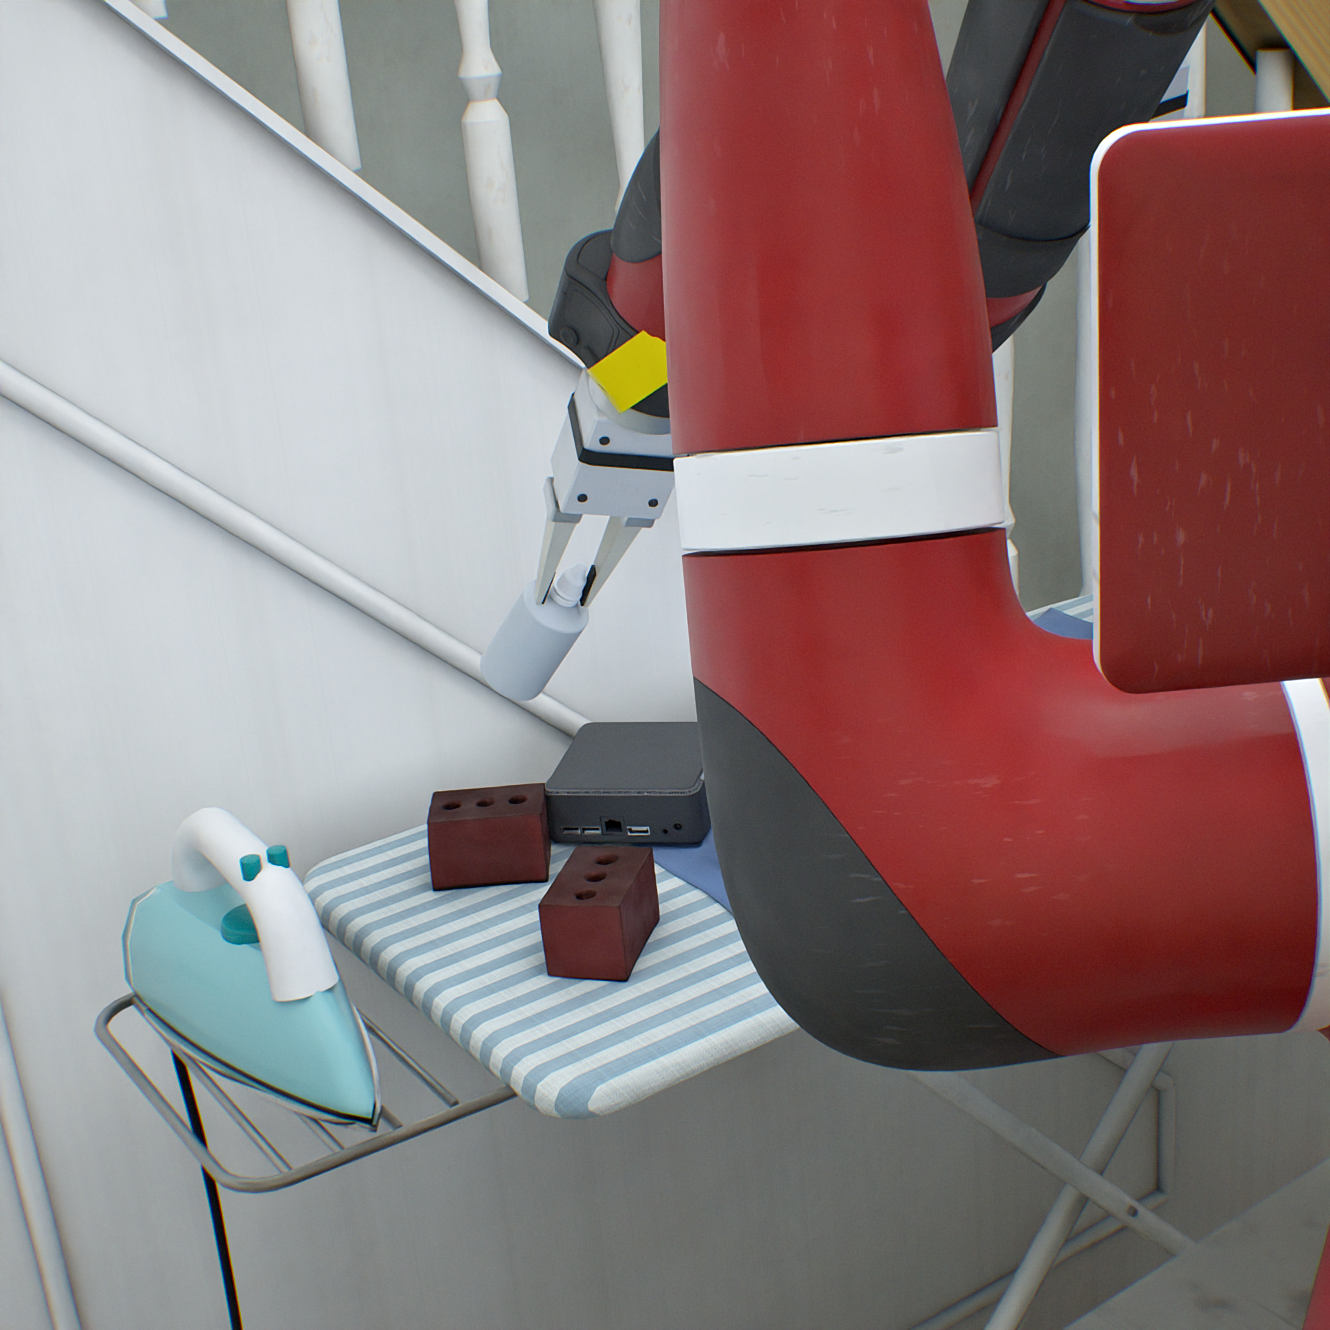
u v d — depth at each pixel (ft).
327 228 4.269
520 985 3.983
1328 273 1.775
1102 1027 2.096
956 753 2.025
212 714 4.431
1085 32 2.557
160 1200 4.698
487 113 4.431
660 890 4.299
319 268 4.284
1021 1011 2.066
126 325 4.084
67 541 4.139
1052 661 2.114
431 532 4.614
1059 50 2.596
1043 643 2.136
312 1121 3.707
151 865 4.448
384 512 4.532
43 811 4.272
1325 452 1.837
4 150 3.857
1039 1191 6.562
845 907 2.048
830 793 2.040
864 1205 6.096
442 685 4.744
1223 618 1.900
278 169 4.173
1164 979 2.049
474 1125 5.163
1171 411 1.821
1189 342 1.796
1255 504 1.854
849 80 1.975
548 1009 3.892
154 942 3.990
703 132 2.032
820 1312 6.119
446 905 4.314
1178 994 2.064
